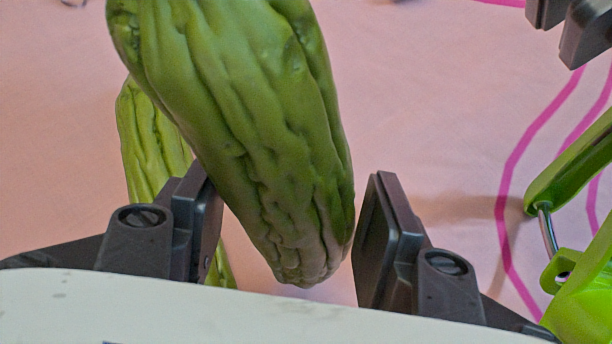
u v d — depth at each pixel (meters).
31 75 0.266
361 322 0.064
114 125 0.262
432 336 0.064
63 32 0.280
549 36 0.341
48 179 0.244
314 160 0.092
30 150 0.249
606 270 0.206
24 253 0.082
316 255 0.133
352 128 0.285
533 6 0.122
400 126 0.291
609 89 0.330
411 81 0.306
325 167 0.095
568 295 0.202
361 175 0.273
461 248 0.265
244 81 0.069
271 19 0.066
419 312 0.081
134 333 0.054
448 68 0.315
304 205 0.103
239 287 0.238
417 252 0.104
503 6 0.346
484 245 0.268
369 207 0.129
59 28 0.281
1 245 0.228
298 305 0.066
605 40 0.118
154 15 0.063
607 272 0.206
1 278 0.061
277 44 0.068
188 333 0.055
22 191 0.240
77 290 0.060
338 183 0.107
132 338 0.053
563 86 0.324
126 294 0.061
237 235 0.248
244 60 0.067
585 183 0.249
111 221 0.090
